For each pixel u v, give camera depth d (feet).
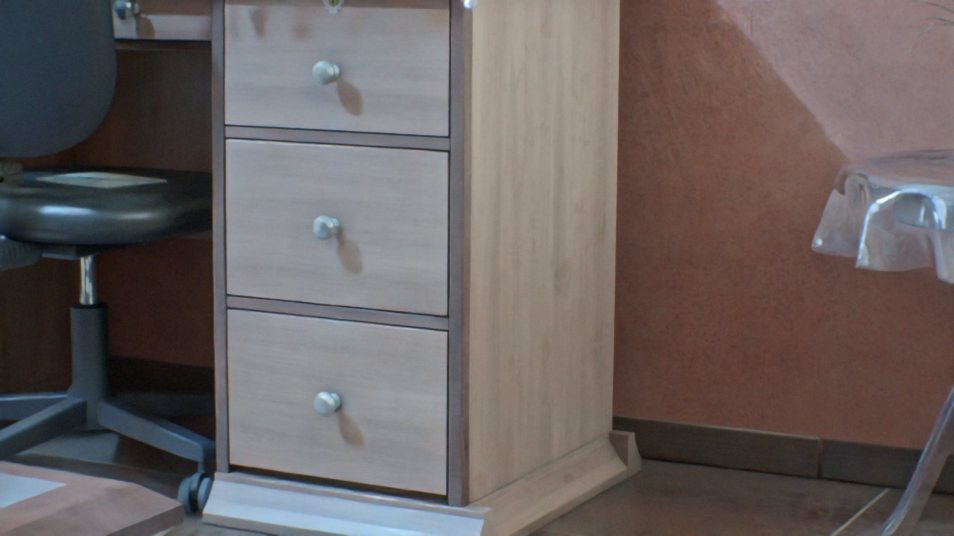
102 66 8.912
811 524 9.365
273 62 8.937
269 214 9.053
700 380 10.345
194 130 10.939
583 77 9.591
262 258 9.101
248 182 9.078
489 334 8.941
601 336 10.015
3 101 8.995
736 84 10.044
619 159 10.369
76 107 8.949
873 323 9.909
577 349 9.776
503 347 9.073
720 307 10.244
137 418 9.732
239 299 9.192
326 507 9.092
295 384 9.118
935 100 9.622
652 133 10.272
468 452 8.855
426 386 8.830
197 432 10.984
